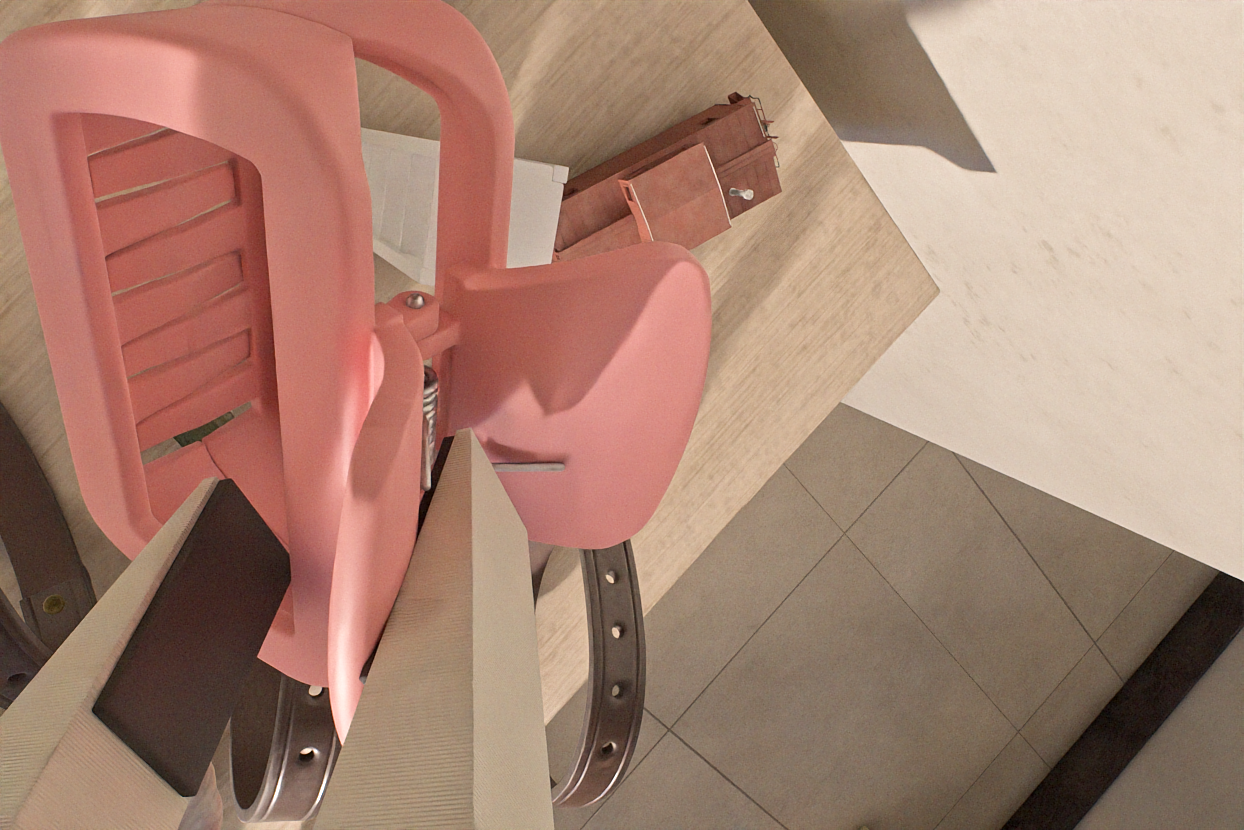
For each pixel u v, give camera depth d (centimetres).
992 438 76.2
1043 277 52.3
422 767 8.0
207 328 14.6
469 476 10.7
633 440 13.1
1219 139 35.7
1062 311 53.6
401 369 9.5
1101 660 188.6
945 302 63.5
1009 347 61.8
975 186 50.3
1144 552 185.0
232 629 11.9
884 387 85.6
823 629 159.9
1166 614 192.5
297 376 10.7
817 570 156.2
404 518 9.3
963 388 72.6
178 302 14.0
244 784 34.3
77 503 34.6
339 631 8.9
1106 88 38.0
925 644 169.5
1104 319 51.1
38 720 10.0
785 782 165.6
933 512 162.3
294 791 29.5
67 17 30.8
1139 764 182.7
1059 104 40.8
